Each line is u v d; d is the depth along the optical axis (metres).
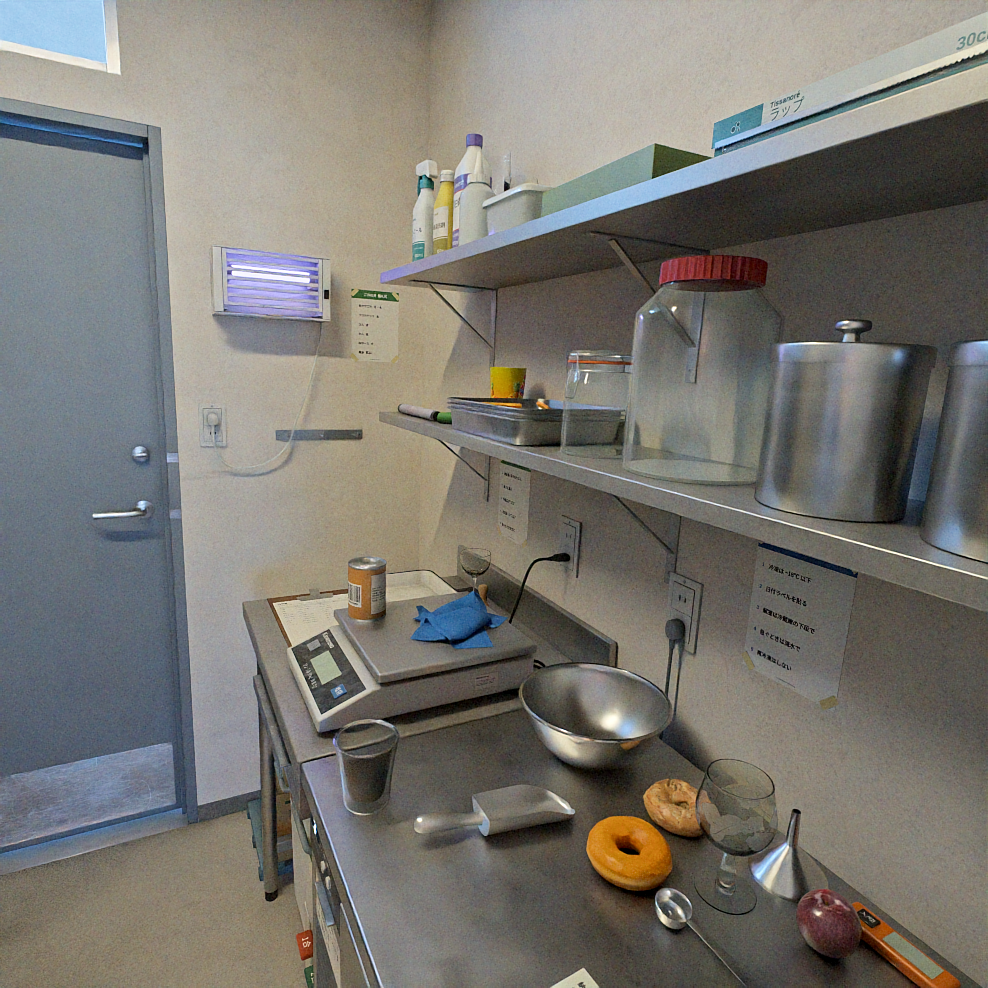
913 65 0.507
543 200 0.957
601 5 1.156
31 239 1.572
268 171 1.712
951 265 0.673
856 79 0.548
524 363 1.464
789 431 0.605
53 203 1.577
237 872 1.794
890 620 0.749
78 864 1.797
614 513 1.200
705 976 0.638
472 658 1.096
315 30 1.698
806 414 0.590
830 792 0.831
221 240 1.693
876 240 0.741
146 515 1.807
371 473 2.015
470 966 0.638
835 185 0.614
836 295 0.787
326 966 0.944
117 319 1.687
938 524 0.501
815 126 0.527
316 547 1.979
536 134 1.369
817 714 0.841
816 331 0.814
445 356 1.863
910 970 0.641
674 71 1.006
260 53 1.650
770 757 0.912
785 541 0.573
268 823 1.653
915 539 0.530
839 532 0.542
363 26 1.750
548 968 0.639
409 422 1.422
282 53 1.673
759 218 0.754
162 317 1.665
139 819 1.979
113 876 1.761
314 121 1.740
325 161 1.773
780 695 0.891
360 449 1.983
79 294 1.638
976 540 0.470
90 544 1.762
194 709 1.904
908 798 0.742
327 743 0.996
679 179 0.664
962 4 0.651
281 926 1.630
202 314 1.707
